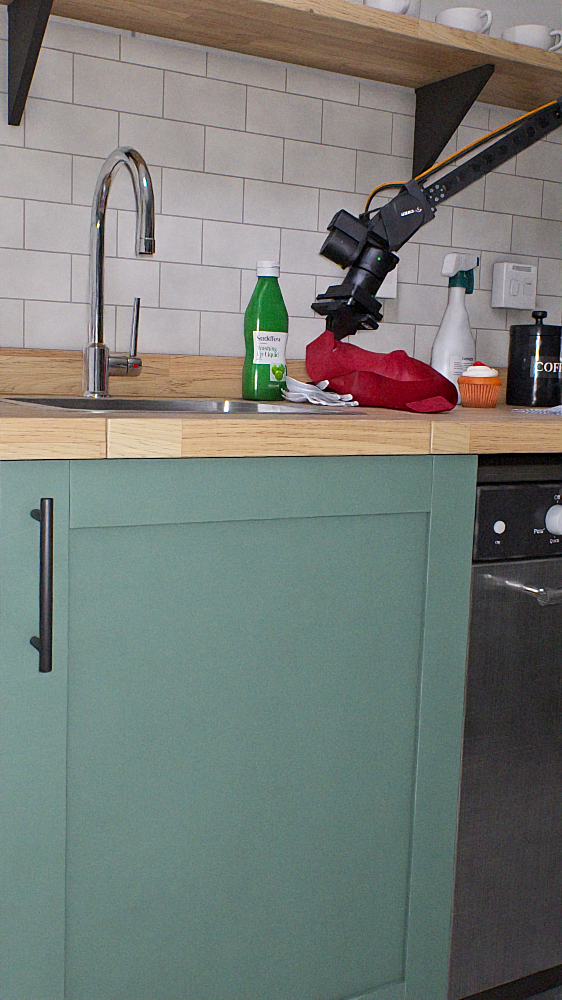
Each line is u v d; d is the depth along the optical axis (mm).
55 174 1609
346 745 1269
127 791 1129
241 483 1142
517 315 2105
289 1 1512
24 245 1600
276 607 1194
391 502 1246
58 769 1078
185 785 1164
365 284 1657
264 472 1154
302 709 1230
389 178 1912
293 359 1861
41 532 995
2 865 1061
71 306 1648
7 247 1587
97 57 1618
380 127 1889
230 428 1094
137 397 1673
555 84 1859
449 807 1355
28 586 1037
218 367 1780
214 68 1716
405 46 1673
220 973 1220
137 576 1103
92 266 1587
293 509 1179
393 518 1260
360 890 1309
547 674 1437
